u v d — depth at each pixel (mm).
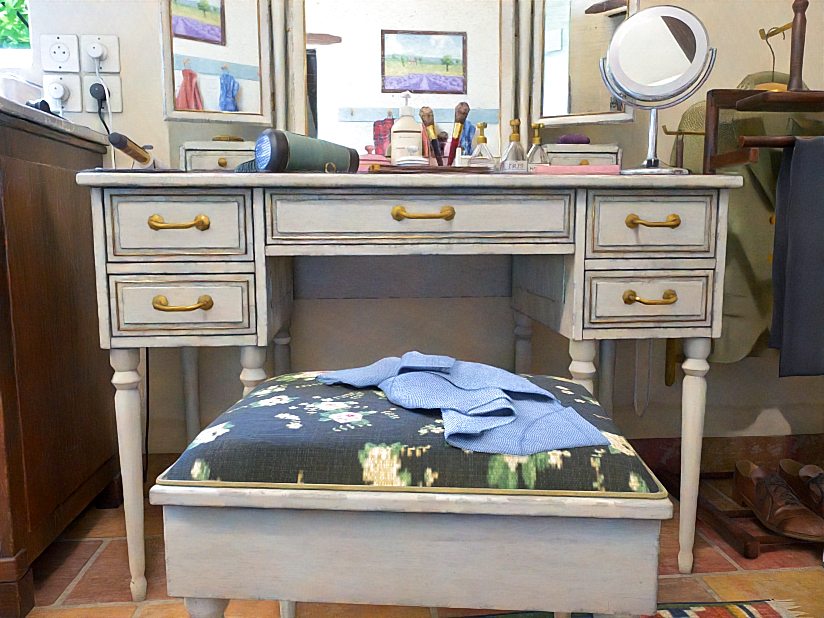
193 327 1090
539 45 1490
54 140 1255
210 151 1384
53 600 1164
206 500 607
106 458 1485
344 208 1084
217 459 628
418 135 1352
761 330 1556
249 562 627
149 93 1501
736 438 1722
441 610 1130
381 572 618
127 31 1481
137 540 1141
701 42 1205
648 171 1202
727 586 1202
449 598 616
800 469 1473
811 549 1339
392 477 609
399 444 627
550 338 1656
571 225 1124
